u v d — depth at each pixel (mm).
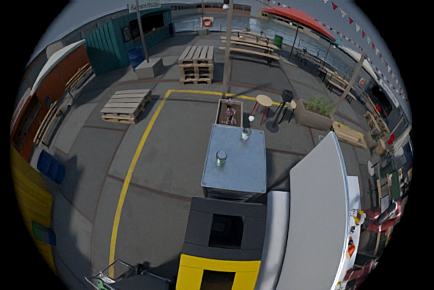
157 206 1713
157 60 3376
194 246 651
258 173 868
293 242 667
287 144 2295
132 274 1048
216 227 1495
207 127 2460
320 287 178
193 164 2078
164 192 1831
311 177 721
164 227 1558
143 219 1589
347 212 322
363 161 2039
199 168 2045
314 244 452
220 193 1077
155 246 1390
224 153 818
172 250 1385
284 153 2193
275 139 2348
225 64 2079
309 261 406
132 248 1314
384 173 1429
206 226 722
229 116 1923
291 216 836
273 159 2132
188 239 674
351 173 1895
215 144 984
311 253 433
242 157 931
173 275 1162
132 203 1699
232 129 1058
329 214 443
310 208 637
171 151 2191
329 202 477
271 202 1546
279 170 2026
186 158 2130
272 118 2630
